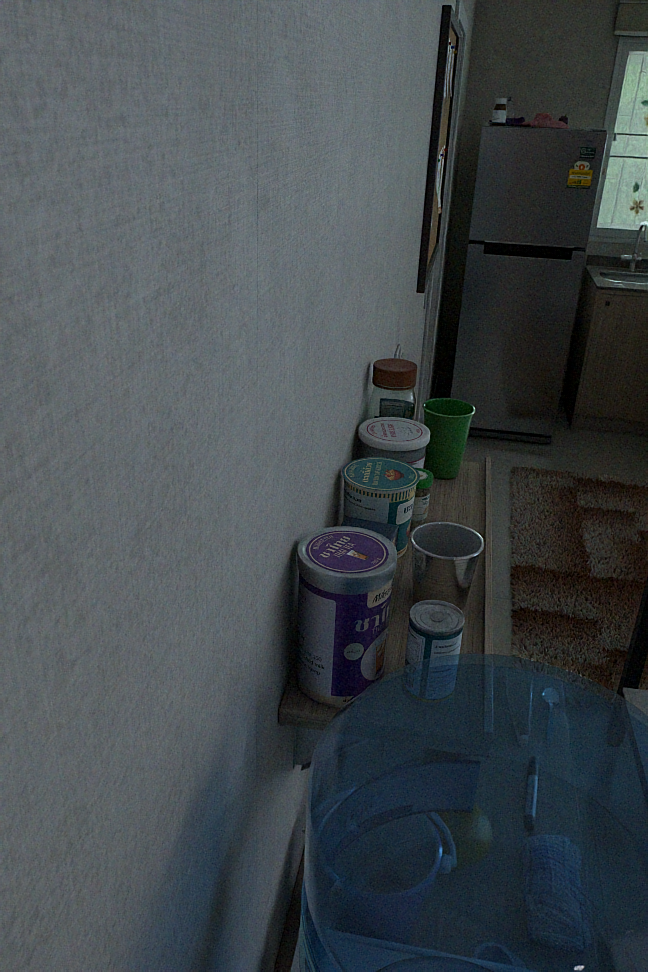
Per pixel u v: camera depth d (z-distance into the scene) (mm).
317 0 574
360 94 817
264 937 843
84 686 313
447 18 1847
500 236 4122
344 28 689
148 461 353
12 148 223
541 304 4232
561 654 2801
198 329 399
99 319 289
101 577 317
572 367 4994
